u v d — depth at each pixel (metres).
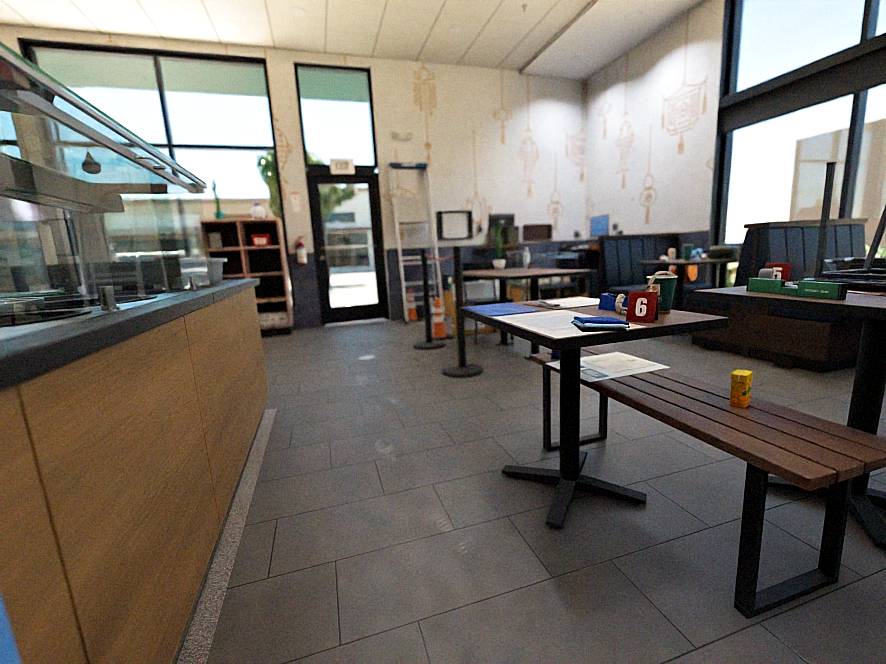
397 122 5.705
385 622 1.077
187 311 1.133
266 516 1.552
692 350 3.586
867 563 1.187
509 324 1.317
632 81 5.576
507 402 2.587
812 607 1.056
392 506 1.574
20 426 0.529
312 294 5.721
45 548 0.549
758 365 3.071
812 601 1.073
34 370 0.521
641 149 5.549
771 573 1.169
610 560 1.248
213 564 1.317
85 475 0.652
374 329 5.441
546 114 6.350
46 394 0.583
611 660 0.948
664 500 1.525
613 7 4.520
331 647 1.015
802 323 2.876
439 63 5.745
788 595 1.072
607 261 4.796
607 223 6.340
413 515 1.513
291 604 1.148
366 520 1.498
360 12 4.454
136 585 0.770
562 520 1.401
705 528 1.365
